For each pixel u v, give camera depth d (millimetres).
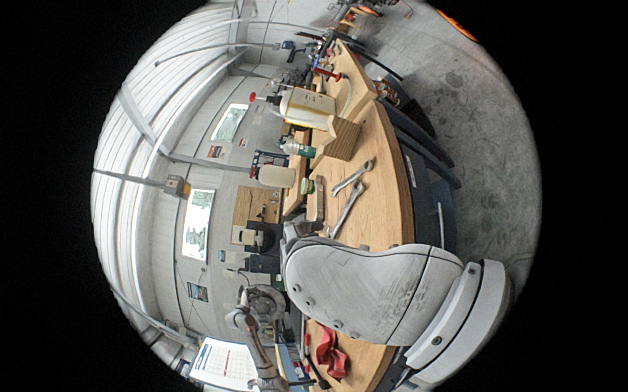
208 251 2405
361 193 298
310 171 886
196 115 2982
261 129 3710
